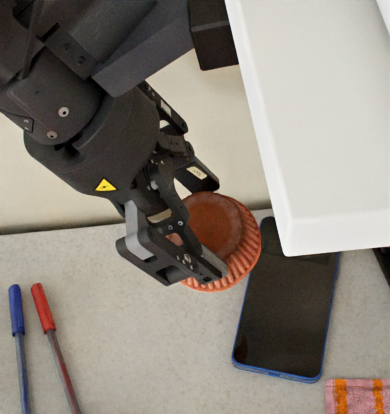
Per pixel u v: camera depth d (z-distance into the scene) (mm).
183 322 735
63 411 686
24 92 493
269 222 788
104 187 548
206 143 751
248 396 695
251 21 362
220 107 719
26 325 732
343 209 304
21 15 470
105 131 520
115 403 690
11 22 450
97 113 525
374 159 318
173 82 690
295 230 305
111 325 732
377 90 339
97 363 711
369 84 341
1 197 772
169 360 714
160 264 566
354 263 772
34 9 450
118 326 732
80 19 485
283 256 766
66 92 506
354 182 311
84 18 485
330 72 344
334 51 352
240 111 726
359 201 306
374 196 307
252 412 687
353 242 315
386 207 305
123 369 708
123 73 508
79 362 712
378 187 310
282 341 715
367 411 684
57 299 747
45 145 539
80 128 522
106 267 767
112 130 523
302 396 696
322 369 710
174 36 485
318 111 332
